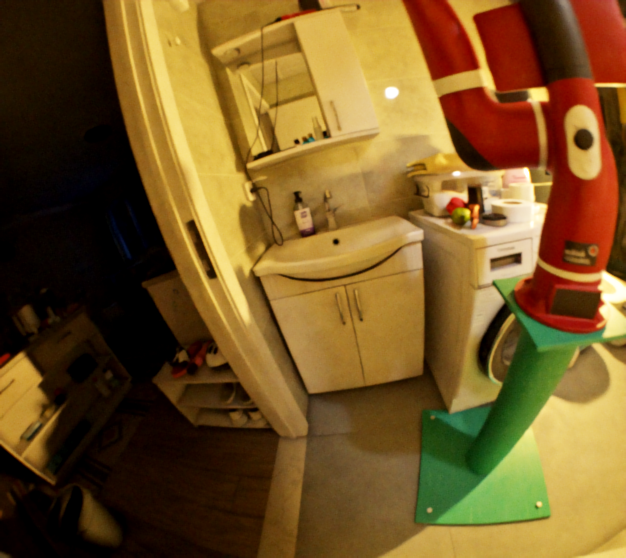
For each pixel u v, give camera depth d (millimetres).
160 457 984
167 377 984
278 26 548
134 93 369
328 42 577
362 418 1016
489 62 192
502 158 284
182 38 469
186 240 569
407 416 942
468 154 329
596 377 571
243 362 763
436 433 798
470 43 187
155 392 1558
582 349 734
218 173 717
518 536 298
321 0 503
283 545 533
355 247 996
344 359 1022
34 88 474
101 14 358
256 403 907
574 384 630
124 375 1646
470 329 613
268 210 1089
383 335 942
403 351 977
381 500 630
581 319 217
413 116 807
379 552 449
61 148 1239
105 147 1786
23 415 725
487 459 504
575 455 395
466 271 577
